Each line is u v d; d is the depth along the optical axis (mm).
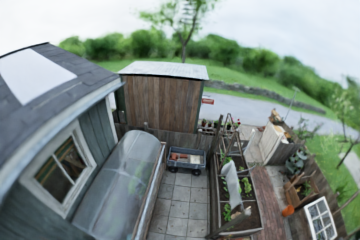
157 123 3254
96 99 1390
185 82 2645
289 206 1885
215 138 2868
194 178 3063
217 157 3052
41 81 898
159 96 2878
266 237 1519
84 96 1170
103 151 1942
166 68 2937
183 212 2269
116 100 3582
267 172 3141
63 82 1107
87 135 1518
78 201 1212
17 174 330
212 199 2369
